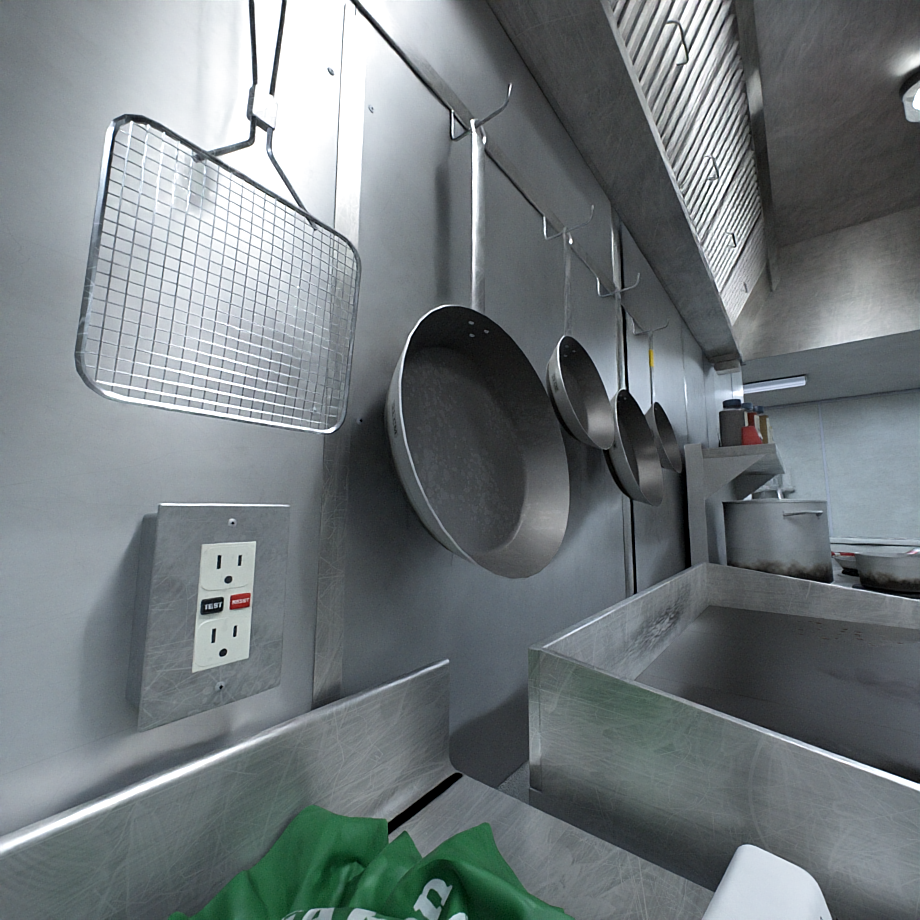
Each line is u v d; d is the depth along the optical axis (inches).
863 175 70.27
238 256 13.41
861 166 68.44
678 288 61.62
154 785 9.61
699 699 21.98
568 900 11.21
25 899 7.94
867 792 10.70
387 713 14.88
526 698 24.79
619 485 33.33
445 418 19.01
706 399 84.68
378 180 18.40
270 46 14.80
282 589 12.16
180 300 12.03
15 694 9.03
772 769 11.86
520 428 23.91
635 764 13.99
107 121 10.99
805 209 78.16
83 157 10.56
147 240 11.50
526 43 29.40
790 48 51.02
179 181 12.23
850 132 62.31
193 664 10.27
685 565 59.66
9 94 9.60
